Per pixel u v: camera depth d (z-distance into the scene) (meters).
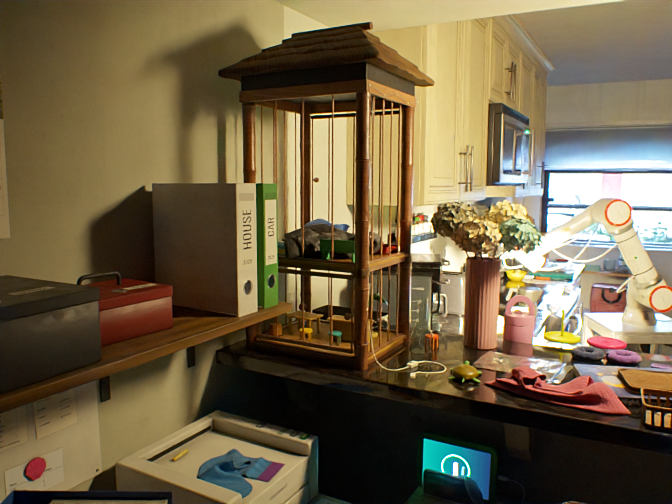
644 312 2.501
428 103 2.047
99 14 1.189
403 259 1.637
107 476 1.287
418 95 2.039
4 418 1.053
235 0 1.572
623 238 2.352
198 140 1.483
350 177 2.211
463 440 1.506
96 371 0.891
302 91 1.423
